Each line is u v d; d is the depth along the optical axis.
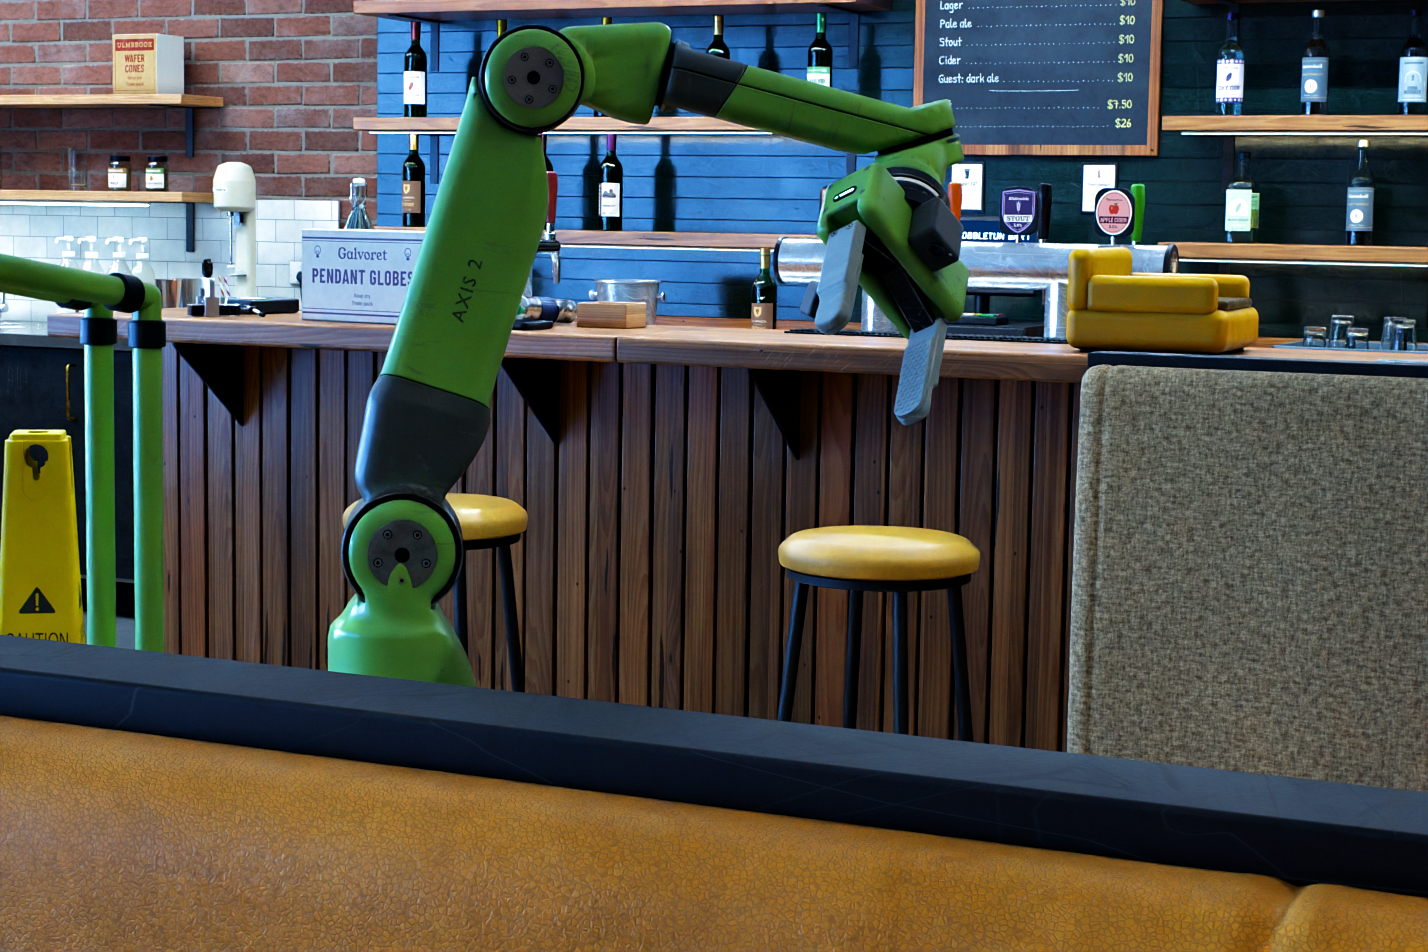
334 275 5.063
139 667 0.752
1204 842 0.592
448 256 1.642
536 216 1.647
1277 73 6.742
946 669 4.777
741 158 7.445
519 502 5.150
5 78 8.620
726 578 4.960
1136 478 2.596
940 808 0.621
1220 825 0.590
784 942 0.589
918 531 4.207
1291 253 6.473
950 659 4.772
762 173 7.420
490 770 0.676
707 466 4.957
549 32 1.628
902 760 0.640
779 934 0.590
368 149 8.013
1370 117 6.356
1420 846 0.571
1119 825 0.601
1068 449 4.643
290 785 0.662
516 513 4.512
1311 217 6.739
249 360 5.408
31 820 0.685
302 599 5.407
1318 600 2.523
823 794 0.634
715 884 0.600
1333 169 6.702
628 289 7.065
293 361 5.359
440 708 0.697
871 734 0.672
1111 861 0.589
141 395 1.483
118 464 7.726
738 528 4.938
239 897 0.655
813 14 7.303
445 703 0.704
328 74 8.054
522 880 0.620
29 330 8.027
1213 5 6.799
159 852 0.666
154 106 8.259
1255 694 2.558
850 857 0.595
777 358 4.514
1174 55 6.858
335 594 5.368
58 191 8.253
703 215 7.516
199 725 0.717
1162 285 4.269
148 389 1.483
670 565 5.013
